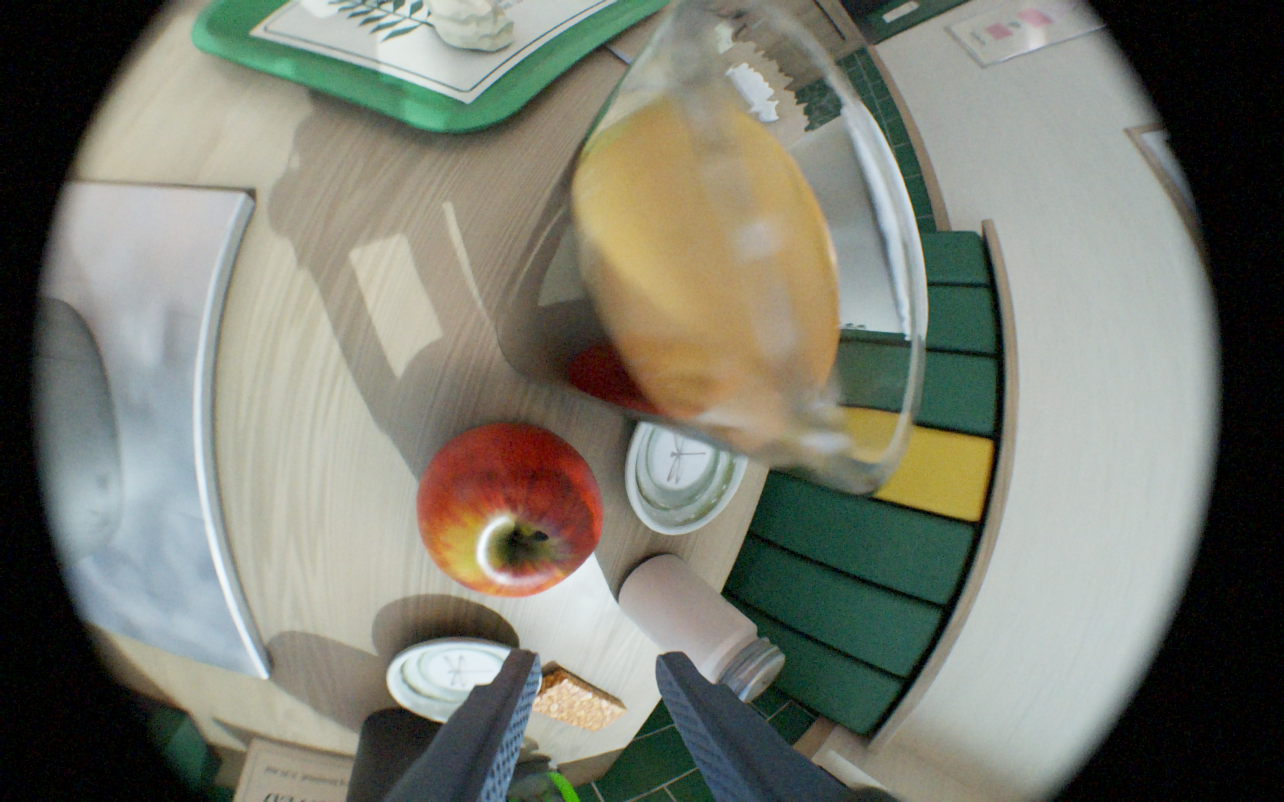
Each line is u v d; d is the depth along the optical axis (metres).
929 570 0.298
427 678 0.101
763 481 0.241
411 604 0.109
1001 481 0.235
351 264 0.094
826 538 0.487
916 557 0.329
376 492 0.105
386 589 0.103
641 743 0.264
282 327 0.078
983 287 0.328
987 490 0.267
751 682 0.085
